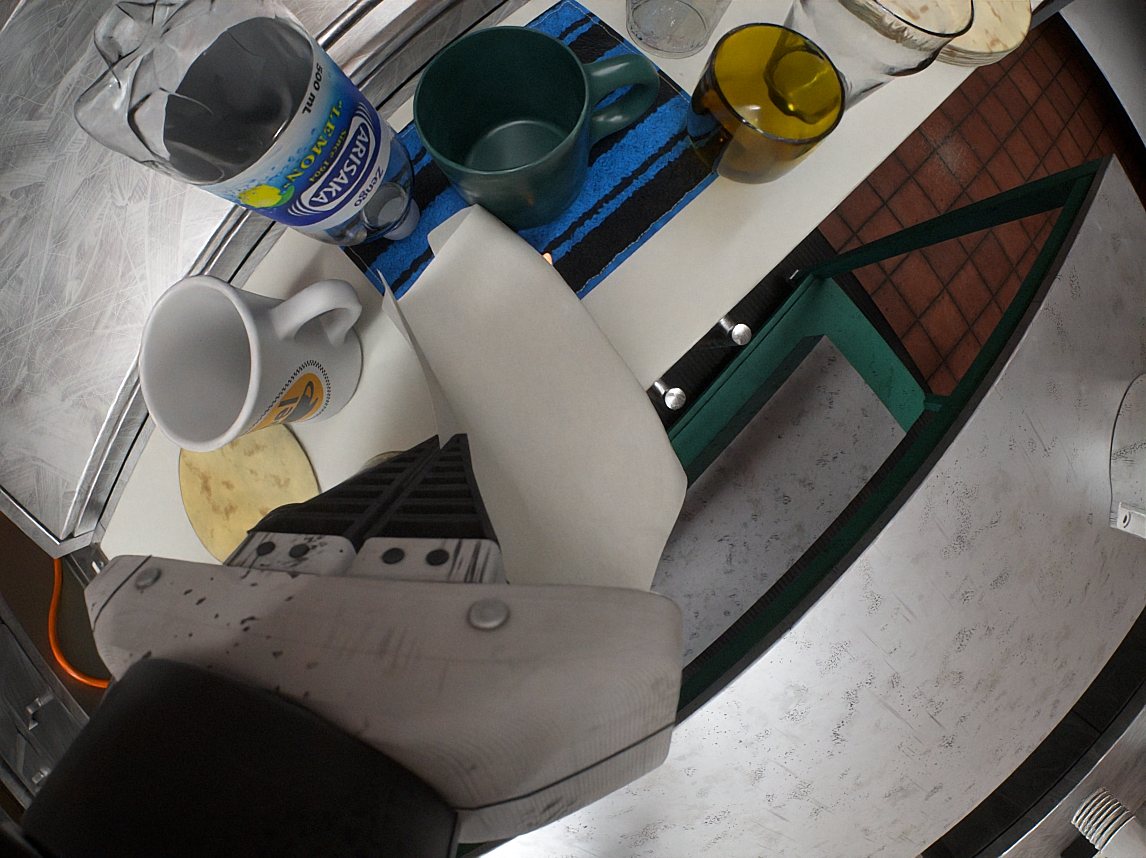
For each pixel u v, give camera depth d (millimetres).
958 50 238
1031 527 292
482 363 259
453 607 64
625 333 302
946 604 303
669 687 61
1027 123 1036
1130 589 302
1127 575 299
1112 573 299
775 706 317
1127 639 478
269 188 139
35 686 445
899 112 270
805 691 315
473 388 251
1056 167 1054
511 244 243
